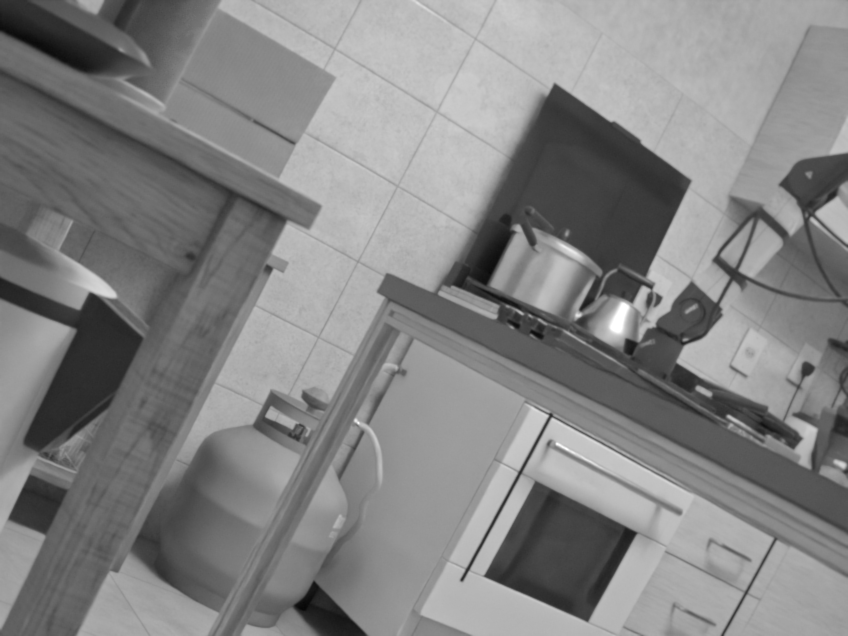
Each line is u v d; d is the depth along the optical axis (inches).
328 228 124.21
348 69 119.92
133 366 45.90
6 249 50.92
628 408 53.55
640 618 125.45
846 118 127.63
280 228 44.59
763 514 46.20
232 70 101.71
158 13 52.74
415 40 121.29
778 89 137.88
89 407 54.61
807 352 149.75
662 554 120.54
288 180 121.31
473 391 118.02
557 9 125.36
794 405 152.03
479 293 129.04
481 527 112.21
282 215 43.91
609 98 130.49
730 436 48.32
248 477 112.79
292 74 103.28
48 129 41.38
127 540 110.20
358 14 118.53
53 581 45.63
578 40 127.22
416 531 117.48
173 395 45.10
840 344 140.36
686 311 75.66
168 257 44.17
